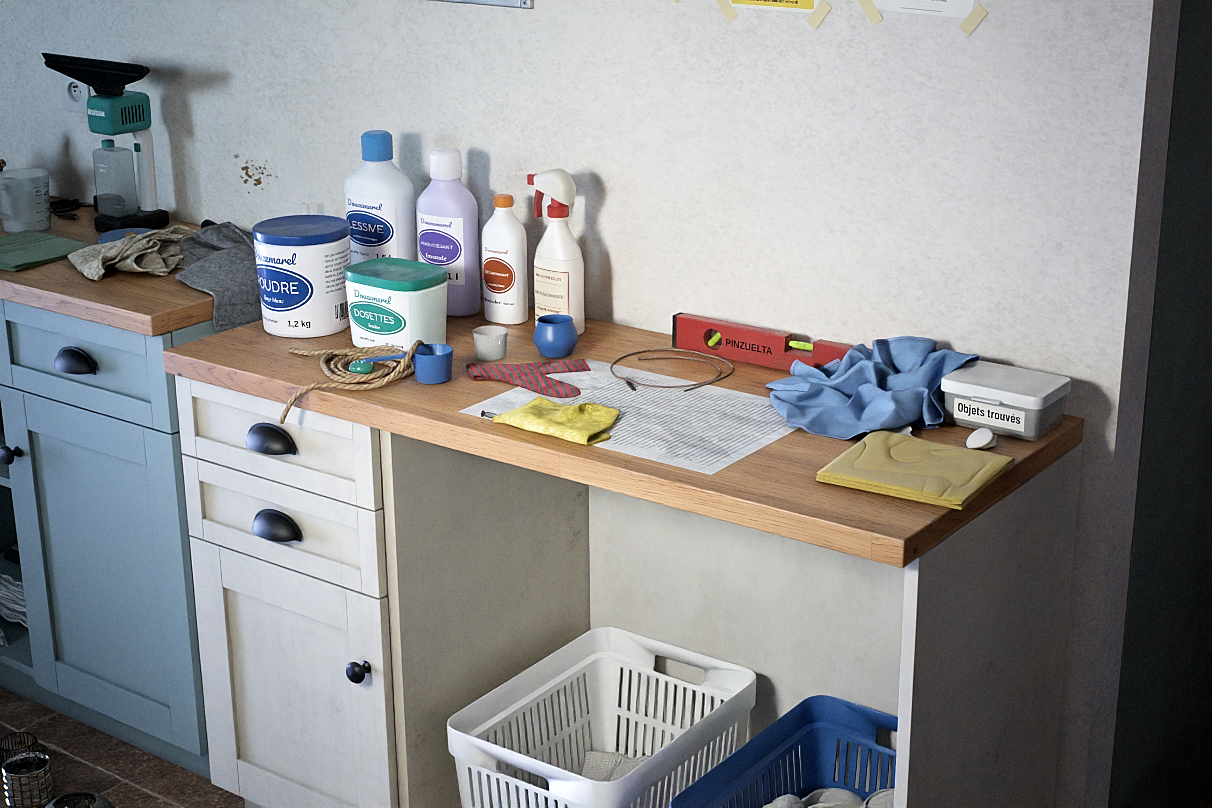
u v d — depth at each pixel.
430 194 2.935
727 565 2.919
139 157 3.437
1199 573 2.935
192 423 2.855
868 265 2.651
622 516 3.024
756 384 2.641
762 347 2.713
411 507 2.691
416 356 2.641
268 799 2.998
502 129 2.994
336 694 2.833
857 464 2.297
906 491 2.219
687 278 2.851
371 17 3.101
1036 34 2.406
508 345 2.831
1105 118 2.380
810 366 2.607
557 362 2.739
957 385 2.440
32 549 3.308
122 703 3.267
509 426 2.478
